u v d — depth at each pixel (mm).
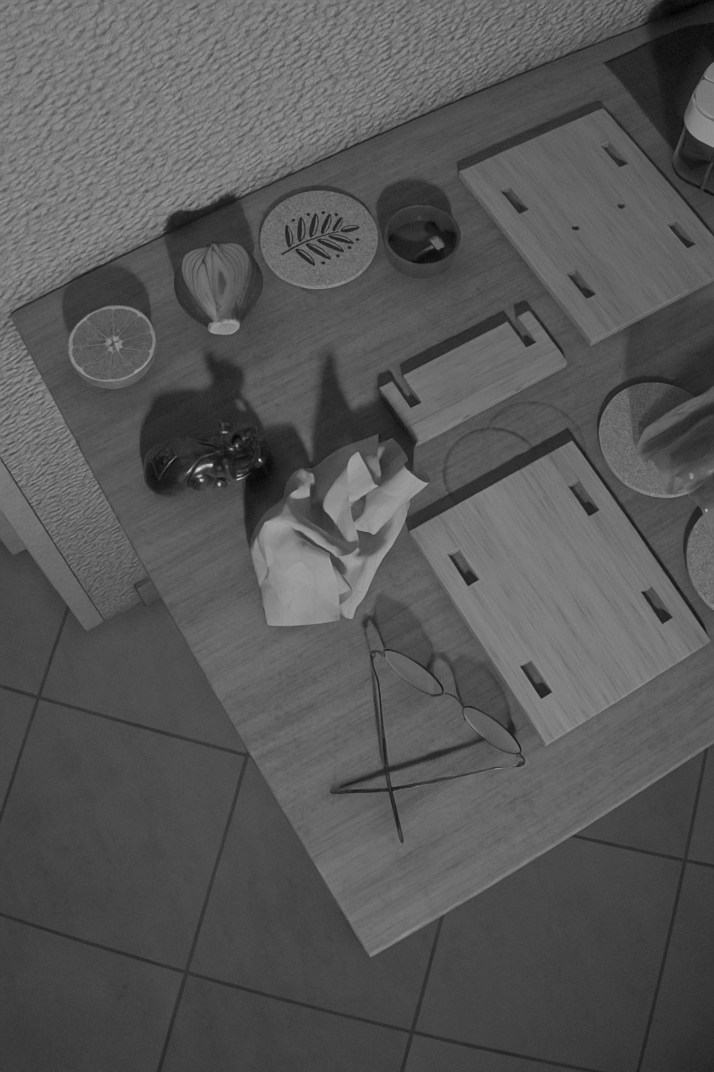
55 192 908
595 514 929
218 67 884
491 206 1029
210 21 835
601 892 1587
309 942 1566
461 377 970
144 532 933
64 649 1707
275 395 974
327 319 999
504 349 979
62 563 1484
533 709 875
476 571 913
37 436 1203
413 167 1055
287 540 885
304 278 1007
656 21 1125
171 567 923
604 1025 1523
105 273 1016
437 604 913
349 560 910
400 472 892
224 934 1569
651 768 868
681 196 1046
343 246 1018
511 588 908
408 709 885
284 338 993
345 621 908
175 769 1648
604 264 1008
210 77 889
